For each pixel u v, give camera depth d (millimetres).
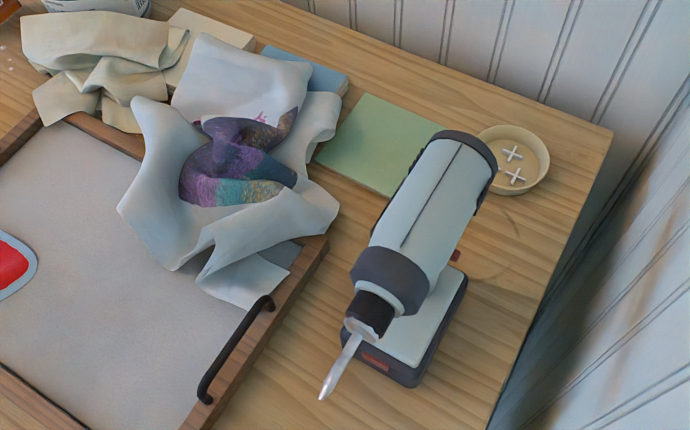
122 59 649
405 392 493
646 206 550
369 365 495
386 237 368
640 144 656
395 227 368
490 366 502
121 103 640
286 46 709
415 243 362
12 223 578
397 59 691
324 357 511
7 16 748
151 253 556
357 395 493
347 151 616
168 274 544
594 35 579
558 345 691
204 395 450
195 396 486
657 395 274
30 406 474
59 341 514
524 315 524
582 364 492
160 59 667
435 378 498
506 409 931
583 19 572
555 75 644
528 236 565
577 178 597
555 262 550
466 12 641
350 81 676
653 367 300
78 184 600
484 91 661
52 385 494
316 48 705
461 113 646
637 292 418
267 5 747
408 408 486
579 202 582
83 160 615
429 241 364
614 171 710
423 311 473
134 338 513
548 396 587
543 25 602
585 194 587
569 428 425
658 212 480
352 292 541
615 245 624
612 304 488
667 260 377
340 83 647
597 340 478
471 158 394
